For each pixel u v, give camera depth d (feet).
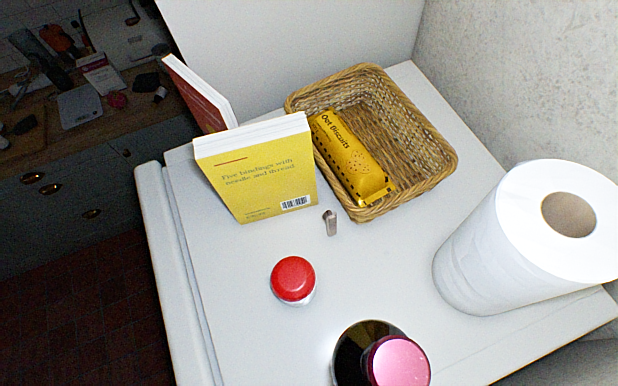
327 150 1.745
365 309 1.547
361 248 1.681
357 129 1.988
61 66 5.120
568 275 0.853
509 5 1.583
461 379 1.393
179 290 1.665
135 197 5.947
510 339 1.447
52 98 4.729
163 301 1.650
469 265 1.178
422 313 1.521
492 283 1.107
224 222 1.803
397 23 2.173
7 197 4.804
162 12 1.545
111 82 4.622
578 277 0.849
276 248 1.714
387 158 1.889
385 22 2.126
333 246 1.697
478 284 1.185
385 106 1.938
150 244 1.797
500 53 1.739
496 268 1.032
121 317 6.254
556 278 0.872
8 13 4.587
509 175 0.994
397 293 1.569
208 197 1.881
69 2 4.762
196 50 1.767
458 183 1.806
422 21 2.233
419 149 1.800
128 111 4.587
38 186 4.870
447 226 1.700
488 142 2.087
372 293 1.577
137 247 6.882
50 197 5.170
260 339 1.521
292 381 1.435
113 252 6.866
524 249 0.891
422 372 0.567
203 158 1.211
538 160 1.009
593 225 0.917
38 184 4.835
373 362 0.579
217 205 1.854
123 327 6.172
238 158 1.265
